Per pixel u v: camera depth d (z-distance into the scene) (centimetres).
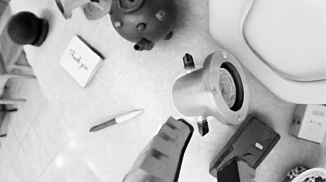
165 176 6.7
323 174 16.6
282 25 9.4
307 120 19.9
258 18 11.3
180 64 29.8
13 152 191.5
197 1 28.9
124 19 22.2
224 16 16.2
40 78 41.0
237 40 19.3
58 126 156.3
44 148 164.9
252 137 23.0
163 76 30.6
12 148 192.0
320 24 6.3
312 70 10.5
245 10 10.8
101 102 34.4
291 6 7.2
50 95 39.5
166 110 30.4
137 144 32.0
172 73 30.2
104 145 34.2
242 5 11.6
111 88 33.7
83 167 146.7
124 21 22.3
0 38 123.8
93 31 35.4
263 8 9.6
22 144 181.1
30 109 172.6
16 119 184.8
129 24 22.3
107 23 34.4
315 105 19.5
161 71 30.7
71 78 37.1
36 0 43.7
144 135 31.6
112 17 23.5
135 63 32.2
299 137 20.2
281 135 24.4
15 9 48.5
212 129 28.0
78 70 34.6
